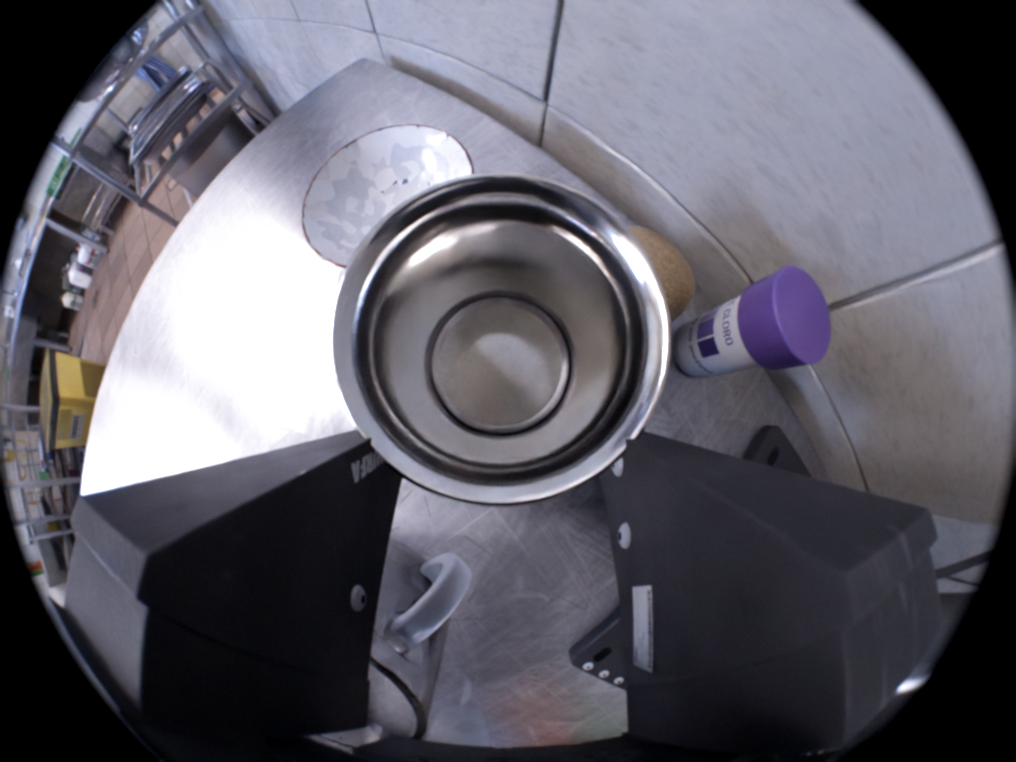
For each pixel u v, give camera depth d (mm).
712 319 141
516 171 189
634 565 65
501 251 116
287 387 177
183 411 173
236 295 180
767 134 89
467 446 107
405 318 114
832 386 157
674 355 181
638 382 84
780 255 136
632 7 75
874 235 73
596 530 174
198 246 183
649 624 51
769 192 114
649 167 166
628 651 59
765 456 168
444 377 160
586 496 176
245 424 174
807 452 180
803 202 100
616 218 83
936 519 75
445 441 100
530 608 170
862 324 108
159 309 178
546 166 190
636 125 145
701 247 186
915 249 53
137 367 174
